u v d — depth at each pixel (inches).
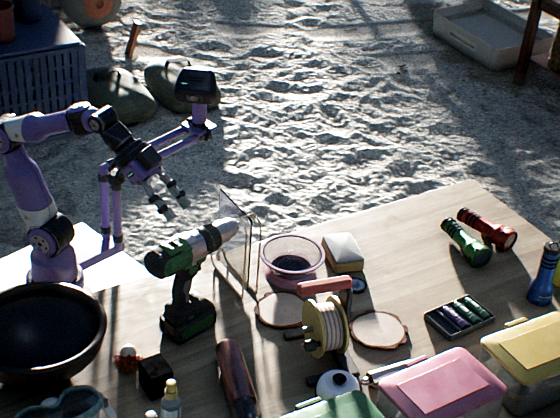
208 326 77.09
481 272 85.45
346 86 175.80
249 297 80.71
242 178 148.89
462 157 157.94
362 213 91.73
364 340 76.90
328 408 66.15
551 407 72.70
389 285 83.15
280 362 74.66
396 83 177.92
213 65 179.33
